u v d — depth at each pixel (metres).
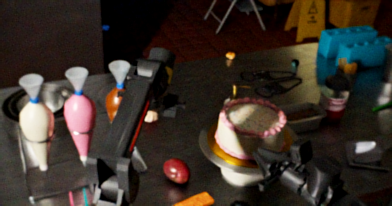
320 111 1.707
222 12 4.983
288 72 2.057
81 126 1.326
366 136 1.696
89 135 1.365
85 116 1.312
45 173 1.397
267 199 1.408
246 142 1.341
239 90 1.917
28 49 2.947
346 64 1.896
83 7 2.944
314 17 4.423
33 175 1.441
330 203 1.068
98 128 1.659
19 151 1.536
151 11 4.914
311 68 2.102
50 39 2.968
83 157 1.419
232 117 1.403
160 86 1.083
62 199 1.368
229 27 4.680
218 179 1.470
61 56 3.052
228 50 4.255
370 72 2.098
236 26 4.701
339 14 4.519
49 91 1.710
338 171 1.038
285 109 1.713
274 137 1.350
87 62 3.142
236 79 1.990
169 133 1.655
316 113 1.713
